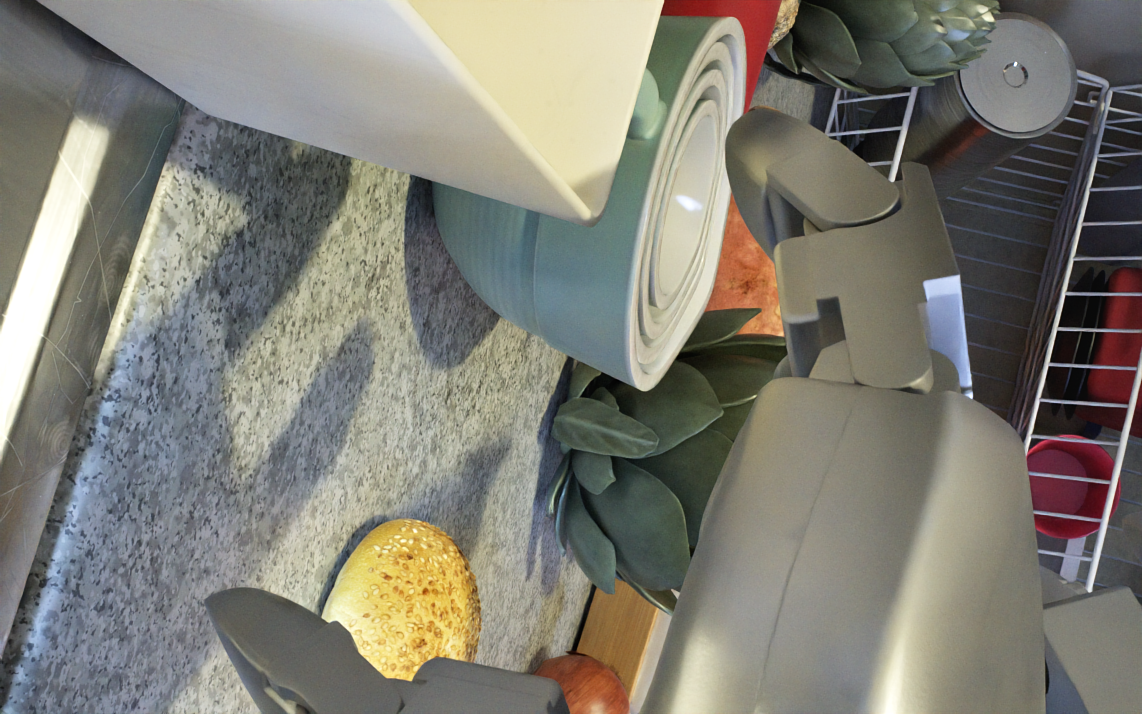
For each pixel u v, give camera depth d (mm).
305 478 404
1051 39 1052
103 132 278
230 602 261
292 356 378
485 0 300
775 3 580
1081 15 1093
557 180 257
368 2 178
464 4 301
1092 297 1134
